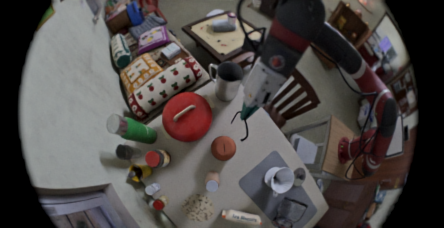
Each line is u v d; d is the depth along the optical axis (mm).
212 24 1194
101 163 328
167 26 1924
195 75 884
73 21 252
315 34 141
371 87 173
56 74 175
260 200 497
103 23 981
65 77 245
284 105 928
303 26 135
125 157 411
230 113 634
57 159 112
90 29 563
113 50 937
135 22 1189
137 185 468
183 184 517
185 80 863
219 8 2178
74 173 163
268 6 1956
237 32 1242
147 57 993
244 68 1628
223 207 487
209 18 1304
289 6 129
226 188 520
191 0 2343
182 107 505
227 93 562
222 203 494
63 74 229
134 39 1209
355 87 1745
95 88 526
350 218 351
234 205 491
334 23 1168
